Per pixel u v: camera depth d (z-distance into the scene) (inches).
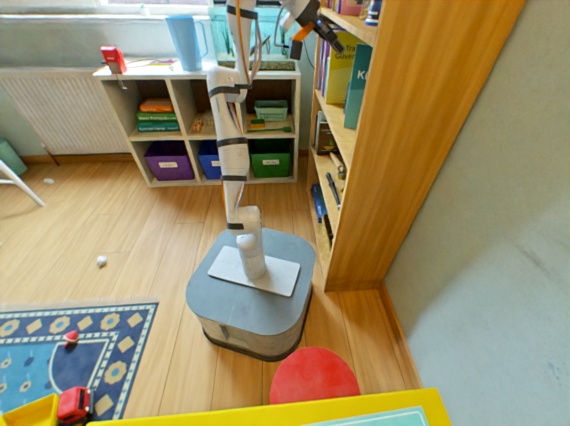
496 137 22.77
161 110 62.70
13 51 59.33
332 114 41.27
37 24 56.28
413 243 37.71
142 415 35.24
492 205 23.53
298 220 64.43
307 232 61.51
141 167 67.62
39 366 38.86
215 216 64.64
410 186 31.57
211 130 65.45
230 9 24.06
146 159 66.99
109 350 40.88
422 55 21.02
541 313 19.41
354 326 45.25
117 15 57.95
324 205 61.39
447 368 30.95
